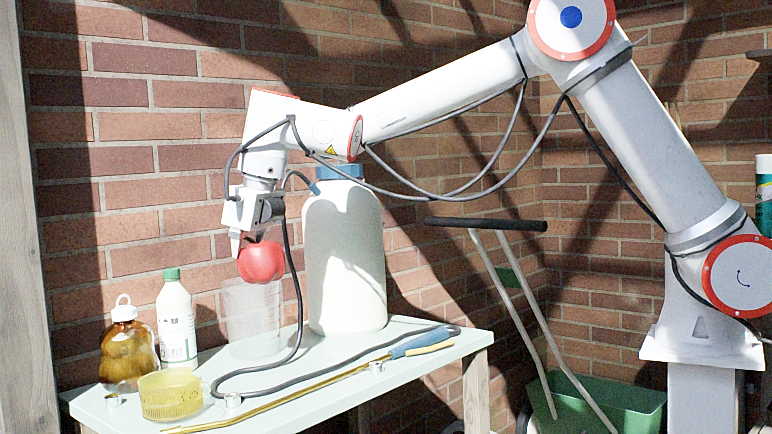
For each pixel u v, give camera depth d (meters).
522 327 1.765
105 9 1.147
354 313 1.338
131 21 1.184
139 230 1.208
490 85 1.060
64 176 1.104
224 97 1.337
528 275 2.278
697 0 1.914
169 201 1.252
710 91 1.918
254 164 1.027
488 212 2.078
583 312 2.278
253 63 1.388
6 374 0.962
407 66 1.763
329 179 1.358
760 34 1.812
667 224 0.912
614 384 2.116
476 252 2.034
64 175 1.104
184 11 1.263
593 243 2.225
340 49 1.576
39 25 1.066
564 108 2.244
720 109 1.905
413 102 1.075
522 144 2.222
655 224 2.073
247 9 1.372
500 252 2.138
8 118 0.954
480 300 2.058
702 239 0.871
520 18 2.191
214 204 1.327
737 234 0.862
